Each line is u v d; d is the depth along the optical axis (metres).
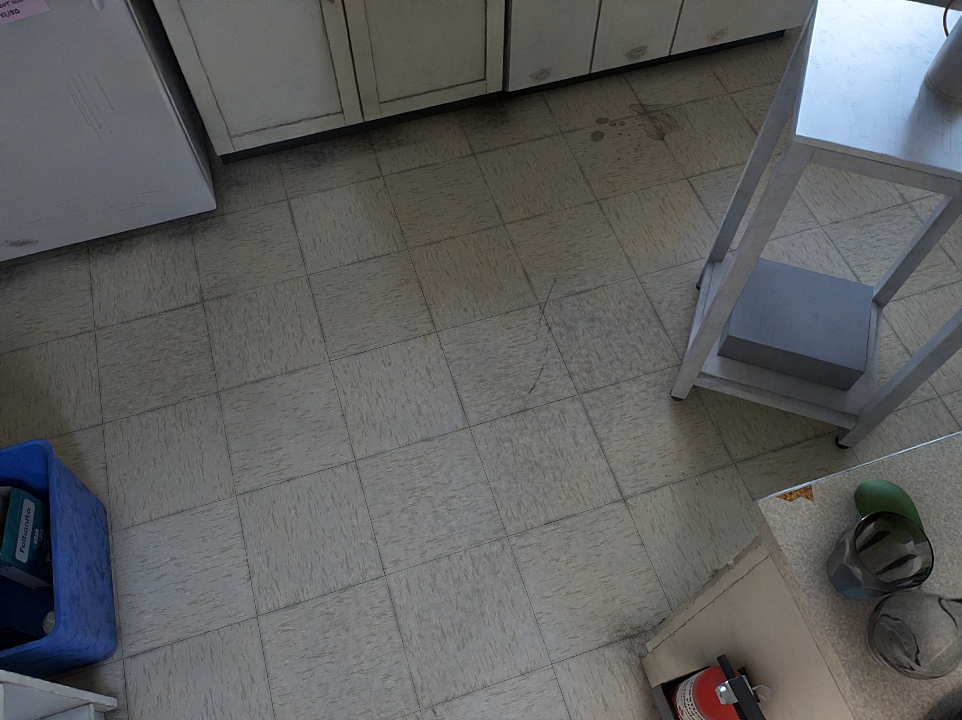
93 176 2.054
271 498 1.889
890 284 1.920
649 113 2.551
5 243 2.151
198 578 1.792
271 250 2.272
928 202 2.354
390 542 1.833
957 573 0.886
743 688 1.021
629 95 2.594
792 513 0.924
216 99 2.150
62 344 2.113
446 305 2.171
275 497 1.890
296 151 2.472
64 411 2.010
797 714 0.982
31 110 1.836
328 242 2.286
